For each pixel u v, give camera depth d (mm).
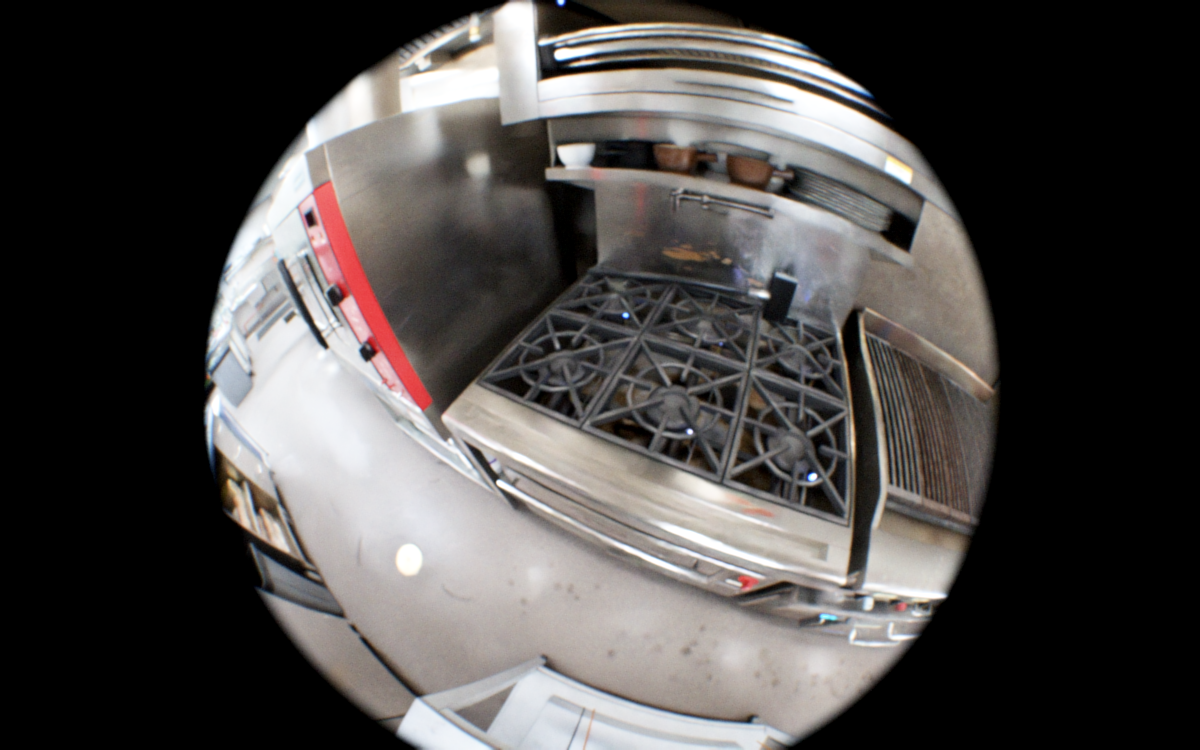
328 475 1504
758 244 782
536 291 1024
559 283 1135
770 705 690
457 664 895
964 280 472
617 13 317
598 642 1010
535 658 955
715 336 845
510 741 547
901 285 700
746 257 831
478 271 751
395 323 572
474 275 743
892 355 698
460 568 1217
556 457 619
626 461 570
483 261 752
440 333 708
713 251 873
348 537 1246
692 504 529
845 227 432
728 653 921
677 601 1114
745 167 472
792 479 517
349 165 310
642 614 1087
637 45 282
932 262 553
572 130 657
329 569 1088
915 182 204
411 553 1240
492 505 1443
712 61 279
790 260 761
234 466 793
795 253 737
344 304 522
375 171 369
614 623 1066
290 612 477
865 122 195
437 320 685
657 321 873
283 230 467
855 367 738
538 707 671
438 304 670
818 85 219
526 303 998
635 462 568
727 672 859
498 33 276
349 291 442
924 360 682
